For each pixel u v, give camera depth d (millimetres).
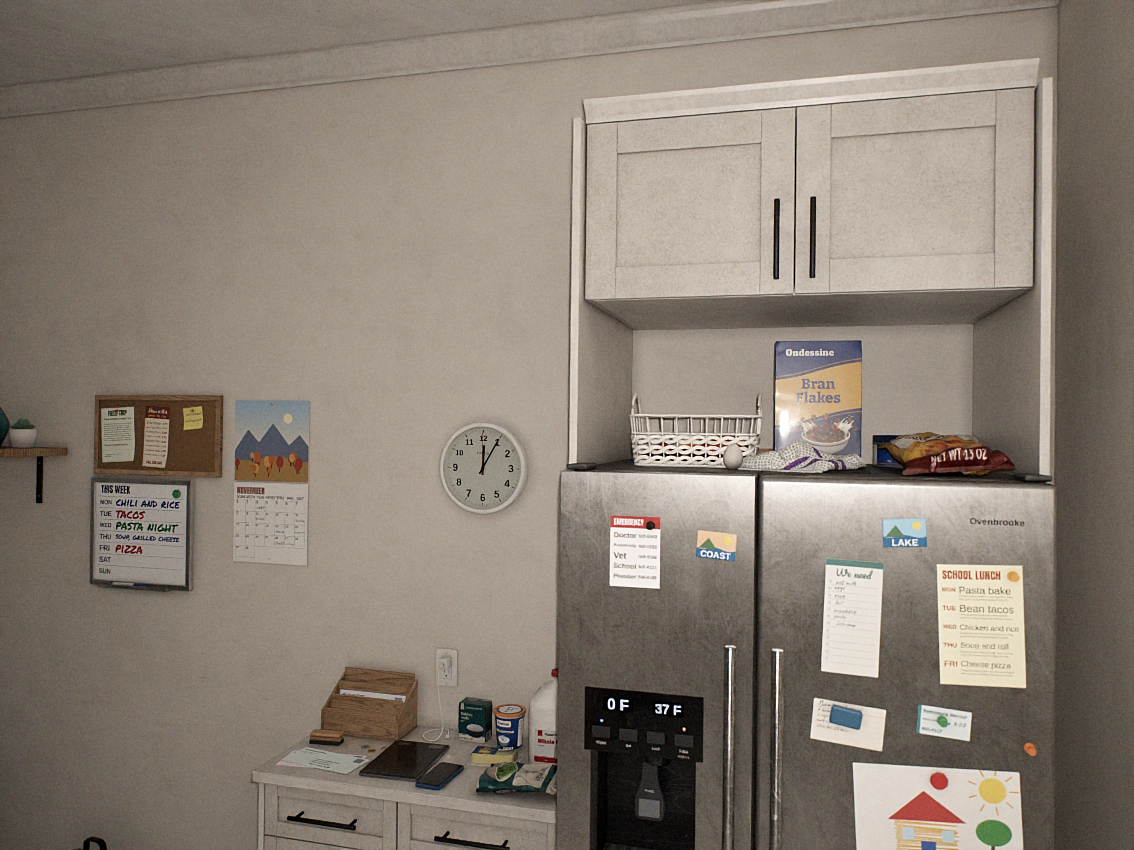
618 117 1871
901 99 1721
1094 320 1895
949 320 2162
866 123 1738
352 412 2706
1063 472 2103
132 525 2906
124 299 2941
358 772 2268
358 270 2706
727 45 2409
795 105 1775
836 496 1560
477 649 2586
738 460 1788
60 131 3021
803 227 1768
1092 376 1904
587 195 1890
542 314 2544
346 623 2703
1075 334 2023
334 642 2713
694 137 1830
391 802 2195
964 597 1501
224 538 2824
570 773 1685
